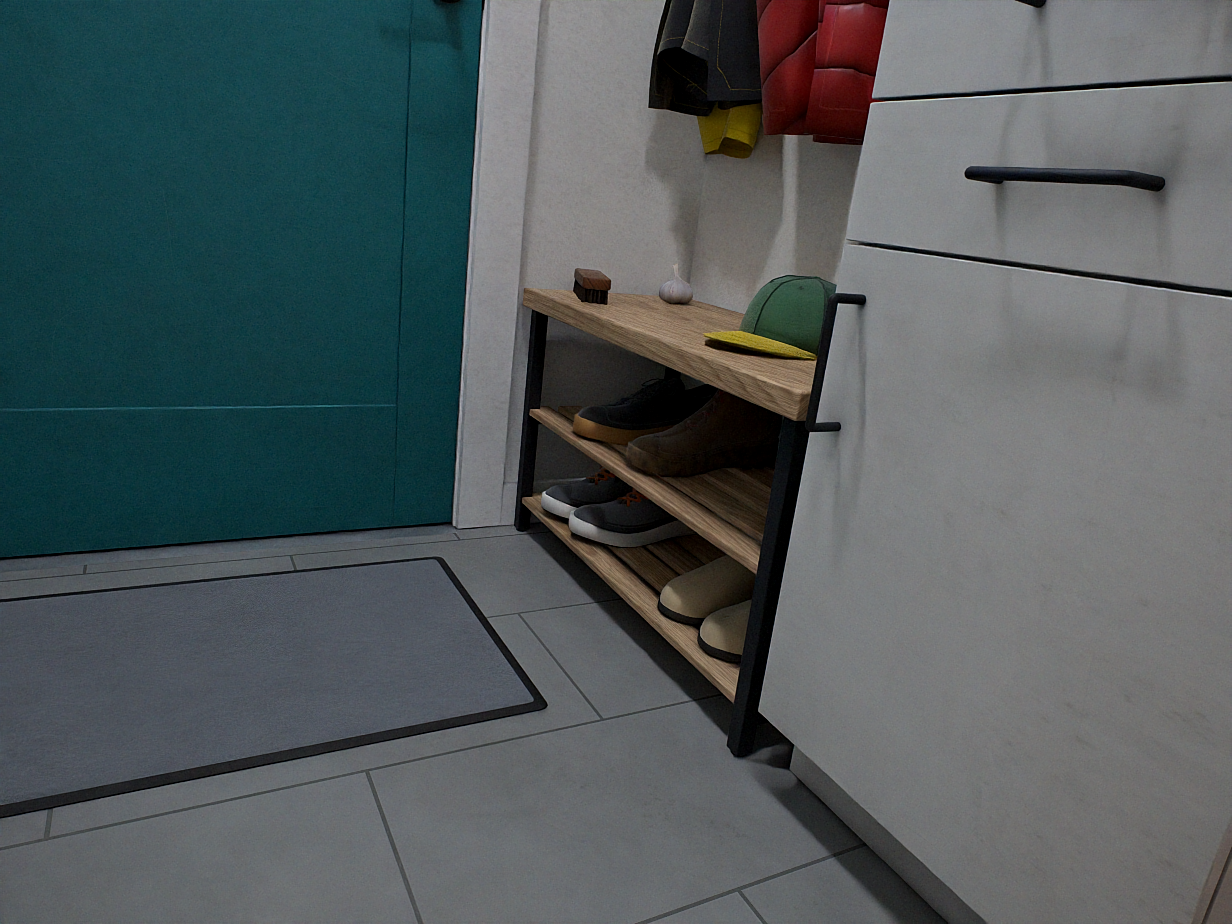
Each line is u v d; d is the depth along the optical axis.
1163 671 0.583
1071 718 0.644
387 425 1.548
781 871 0.888
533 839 0.892
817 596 0.890
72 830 0.833
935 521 0.750
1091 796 0.633
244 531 1.485
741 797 0.994
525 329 1.617
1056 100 0.635
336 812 0.897
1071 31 0.622
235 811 0.882
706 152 1.587
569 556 1.602
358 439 1.530
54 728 0.964
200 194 1.306
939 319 0.737
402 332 1.508
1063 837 0.654
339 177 1.391
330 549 1.512
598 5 1.492
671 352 1.128
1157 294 0.577
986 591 0.706
